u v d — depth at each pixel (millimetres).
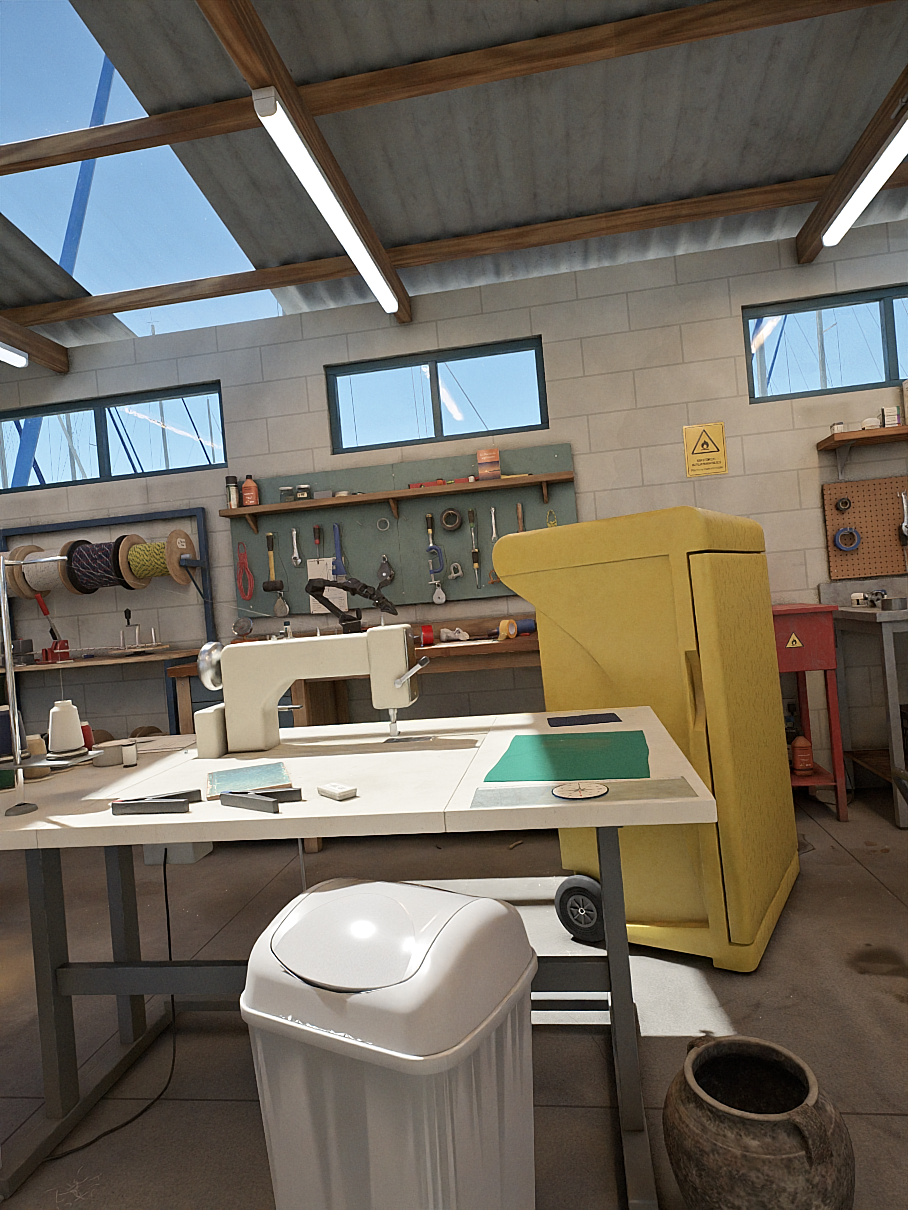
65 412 4248
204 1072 1760
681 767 1302
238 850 3412
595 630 2180
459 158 3138
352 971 977
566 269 3906
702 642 1989
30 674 4218
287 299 4022
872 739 3536
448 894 1102
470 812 1154
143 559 3778
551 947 2222
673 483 3662
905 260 3489
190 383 4055
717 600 2004
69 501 4168
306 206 3354
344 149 3055
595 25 2572
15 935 2669
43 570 3847
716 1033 1738
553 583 2251
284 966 1035
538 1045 1749
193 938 2507
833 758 3114
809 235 3377
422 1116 905
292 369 3957
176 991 1553
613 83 2812
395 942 996
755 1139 1120
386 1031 923
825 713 3567
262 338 3981
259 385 3987
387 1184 939
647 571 2081
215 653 1835
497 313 3786
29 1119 1649
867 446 3524
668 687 2063
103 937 2581
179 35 2525
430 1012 911
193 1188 1405
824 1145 1104
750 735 2176
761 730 2305
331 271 3649
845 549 3487
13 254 3532
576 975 1425
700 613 1988
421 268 3835
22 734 1467
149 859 1701
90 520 4105
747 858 2012
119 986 1573
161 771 1670
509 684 3799
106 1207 1380
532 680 3781
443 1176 912
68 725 1428
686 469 3649
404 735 1856
